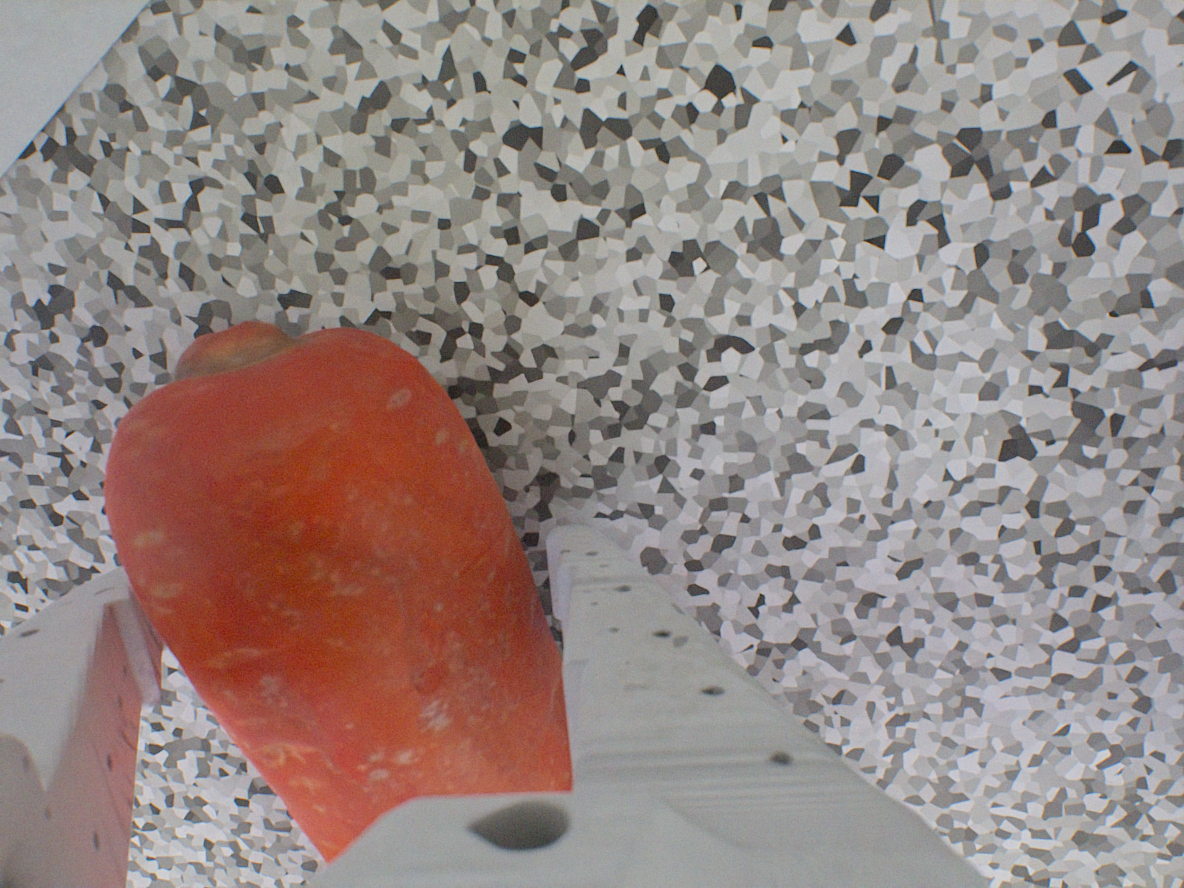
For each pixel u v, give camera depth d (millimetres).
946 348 103
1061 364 102
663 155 99
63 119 106
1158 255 97
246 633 77
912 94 94
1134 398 102
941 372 104
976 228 98
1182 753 117
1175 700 115
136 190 108
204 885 148
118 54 103
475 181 103
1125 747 118
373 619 79
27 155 108
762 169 99
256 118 103
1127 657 114
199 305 112
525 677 92
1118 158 94
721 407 109
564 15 96
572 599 83
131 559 80
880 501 110
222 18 100
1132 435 104
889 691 119
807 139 97
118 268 112
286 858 143
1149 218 96
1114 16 90
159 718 136
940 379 104
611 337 107
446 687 84
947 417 106
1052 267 99
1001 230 98
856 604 116
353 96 101
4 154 104
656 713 63
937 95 94
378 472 79
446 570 83
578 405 111
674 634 74
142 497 77
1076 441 105
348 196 105
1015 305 100
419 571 81
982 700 118
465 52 98
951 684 118
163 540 76
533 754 93
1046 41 91
